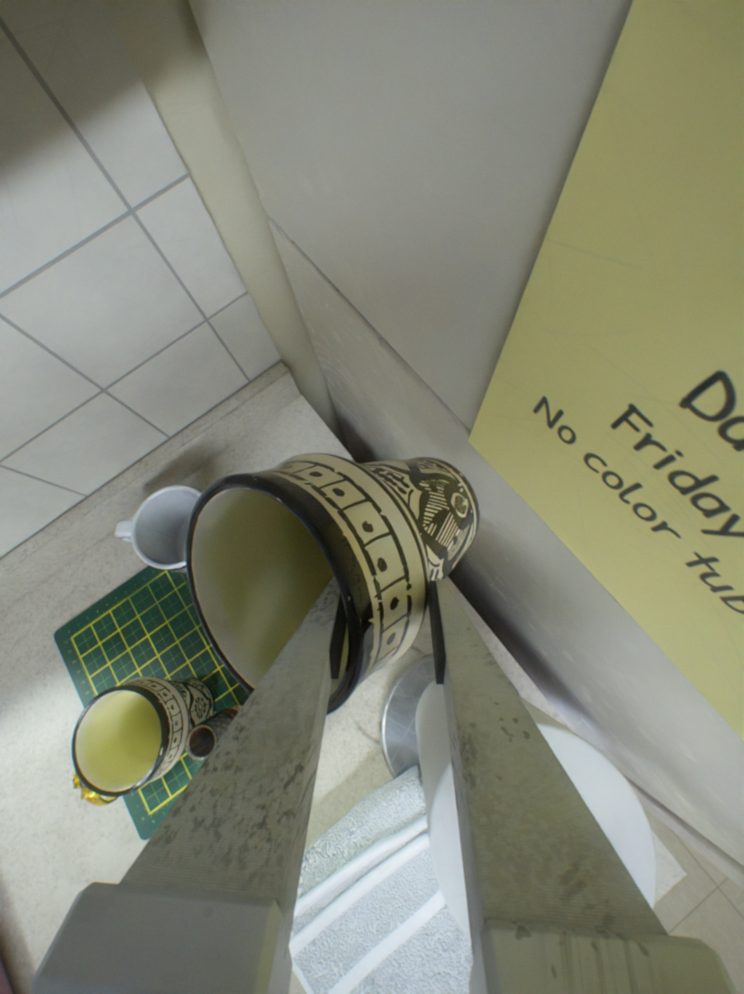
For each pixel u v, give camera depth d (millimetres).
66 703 463
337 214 201
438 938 348
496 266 131
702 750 241
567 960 55
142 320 337
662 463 120
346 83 136
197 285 343
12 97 203
